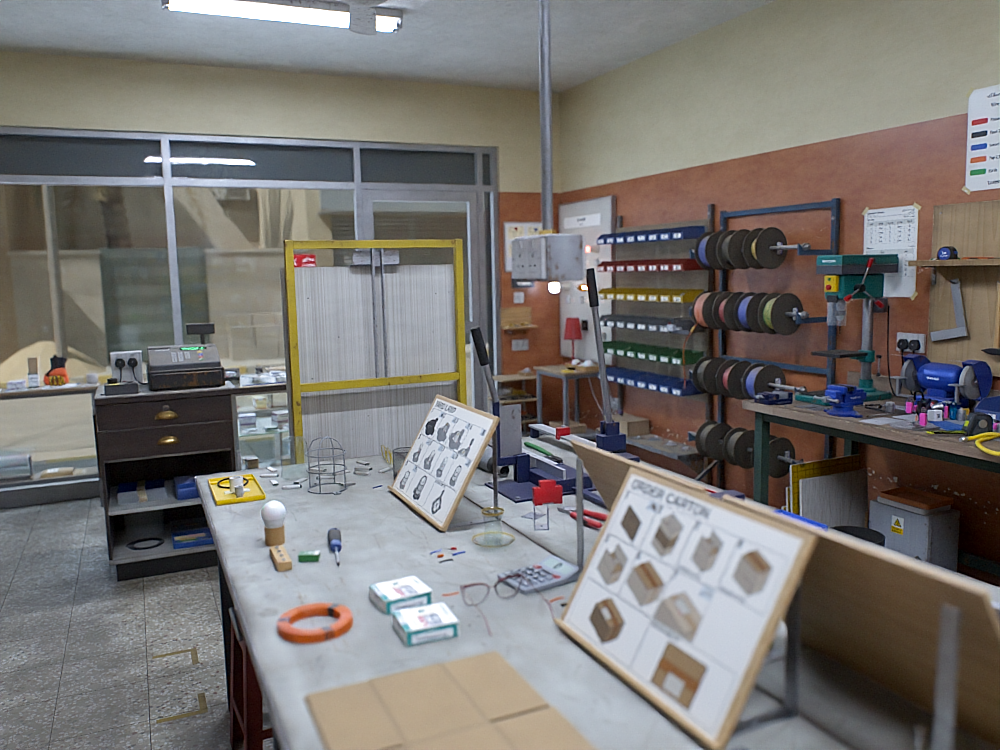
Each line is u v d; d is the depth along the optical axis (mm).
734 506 1252
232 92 5519
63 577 4004
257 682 2288
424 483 2245
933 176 3569
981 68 3332
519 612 1549
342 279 3001
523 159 6472
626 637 1318
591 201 6122
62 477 5112
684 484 1403
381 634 1468
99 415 3785
